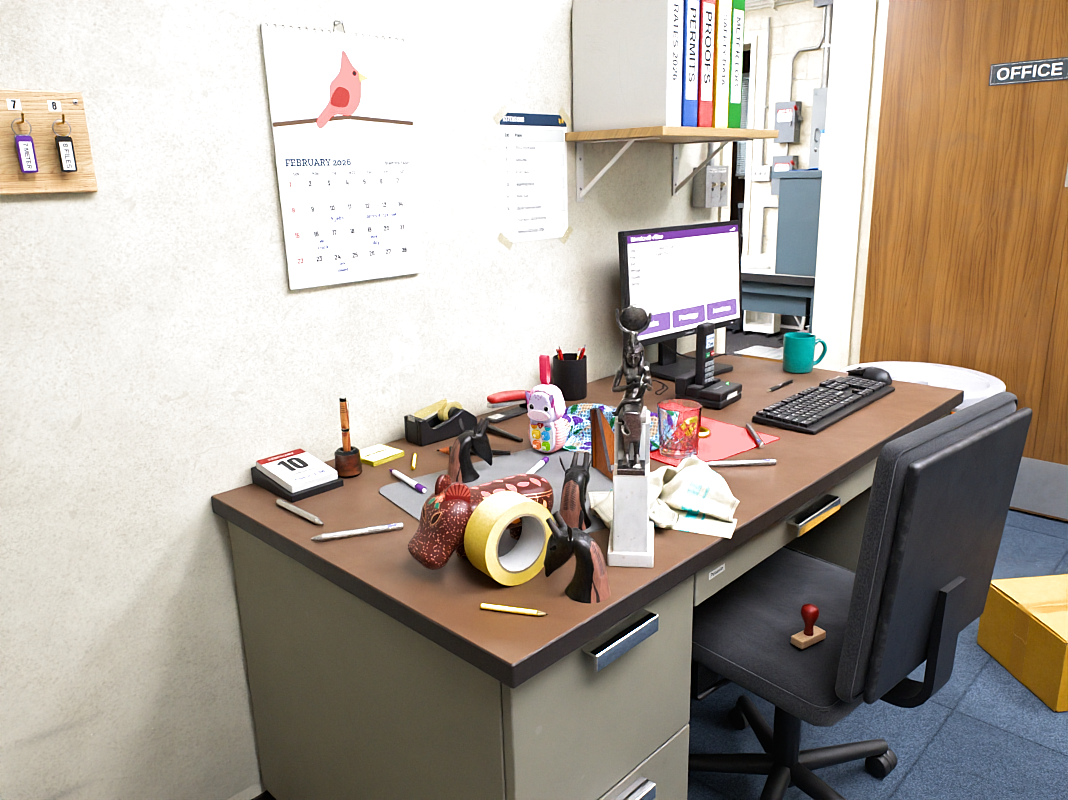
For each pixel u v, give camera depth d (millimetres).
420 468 1524
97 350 1251
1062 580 2148
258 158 1383
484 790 1026
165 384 1334
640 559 1118
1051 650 1925
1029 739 1842
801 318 6503
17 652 1241
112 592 1329
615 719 1118
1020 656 2036
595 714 1081
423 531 1100
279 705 1437
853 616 1199
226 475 1438
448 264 1720
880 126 3071
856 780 1733
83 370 1241
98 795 1369
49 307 1194
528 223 1867
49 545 1248
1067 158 2691
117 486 1307
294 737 1419
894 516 1144
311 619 1274
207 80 1301
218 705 1503
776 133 2049
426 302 1694
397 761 1172
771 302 3832
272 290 1442
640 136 1757
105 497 1296
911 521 1126
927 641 1307
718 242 2194
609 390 2031
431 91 1615
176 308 1327
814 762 1643
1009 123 2783
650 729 1191
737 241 2251
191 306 1344
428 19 1581
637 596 1066
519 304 1892
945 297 3041
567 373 1927
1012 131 2781
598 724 1090
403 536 1238
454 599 1051
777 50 6301
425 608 1031
